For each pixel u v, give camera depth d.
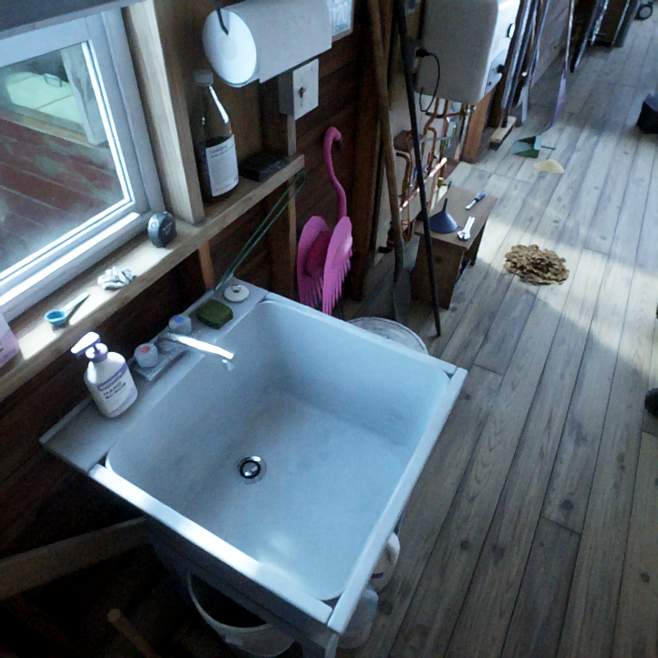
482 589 1.561
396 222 1.999
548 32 4.464
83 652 1.361
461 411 2.048
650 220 3.145
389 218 2.288
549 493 1.799
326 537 1.135
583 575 1.597
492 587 1.566
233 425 1.296
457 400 2.087
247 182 1.256
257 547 1.114
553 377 2.192
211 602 1.393
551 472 1.866
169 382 1.027
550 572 1.602
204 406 1.148
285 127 1.307
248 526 1.148
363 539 1.134
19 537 1.116
